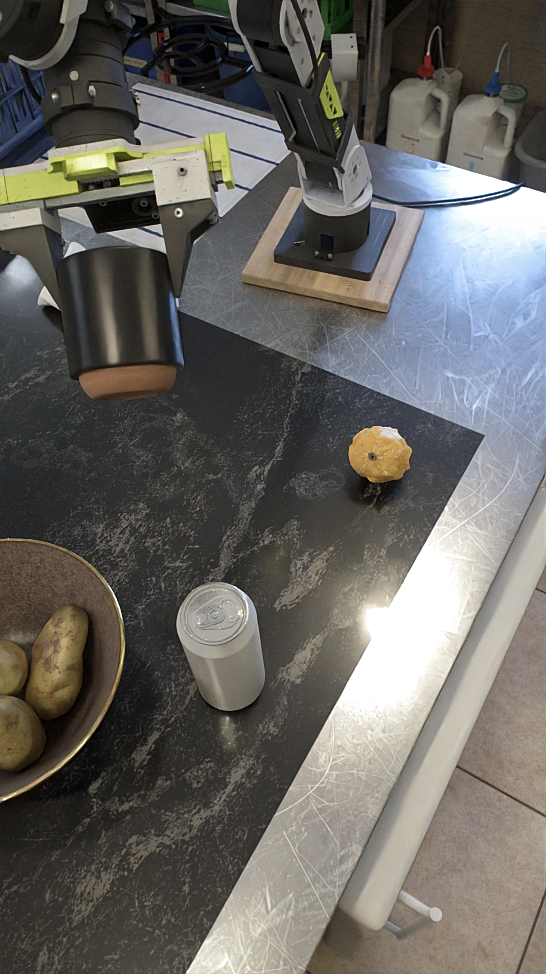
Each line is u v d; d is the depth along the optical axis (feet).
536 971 4.358
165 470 2.846
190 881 2.052
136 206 1.929
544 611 5.630
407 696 2.325
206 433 2.941
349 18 7.391
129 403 3.044
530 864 4.674
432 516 2.688
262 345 3.203
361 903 2.251
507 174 7.631
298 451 2.875
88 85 1.583
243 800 2.166
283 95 2.615
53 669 2.151
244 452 2.881
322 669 2.380
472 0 8.133
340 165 2.885
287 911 2.007
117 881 2.059
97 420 2.999
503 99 7.106
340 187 3.076
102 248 1.614
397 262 3.398
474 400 2.992
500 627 2.734
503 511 2.693
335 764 2.217
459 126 7.198
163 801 2.172
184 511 2.738
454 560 2.588
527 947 4.434
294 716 2.299
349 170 3.027
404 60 9.020
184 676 2.383
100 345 1.622
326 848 2.090
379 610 2.488
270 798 2.167
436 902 4.575
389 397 3.012
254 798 2.168
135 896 2.037
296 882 2.045
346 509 2.718
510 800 4.889
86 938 1.985
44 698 2.151
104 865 2.083
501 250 3.503
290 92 2.520
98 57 1.617
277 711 2.309
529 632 5.540
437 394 3.017
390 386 3.050
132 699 2.347
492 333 3.199
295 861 2.074
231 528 2.690
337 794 2.170
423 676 2.359
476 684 2.618
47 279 1.731
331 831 2.114
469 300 3.320
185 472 2.838
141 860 2.086
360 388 3.045
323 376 3.089
